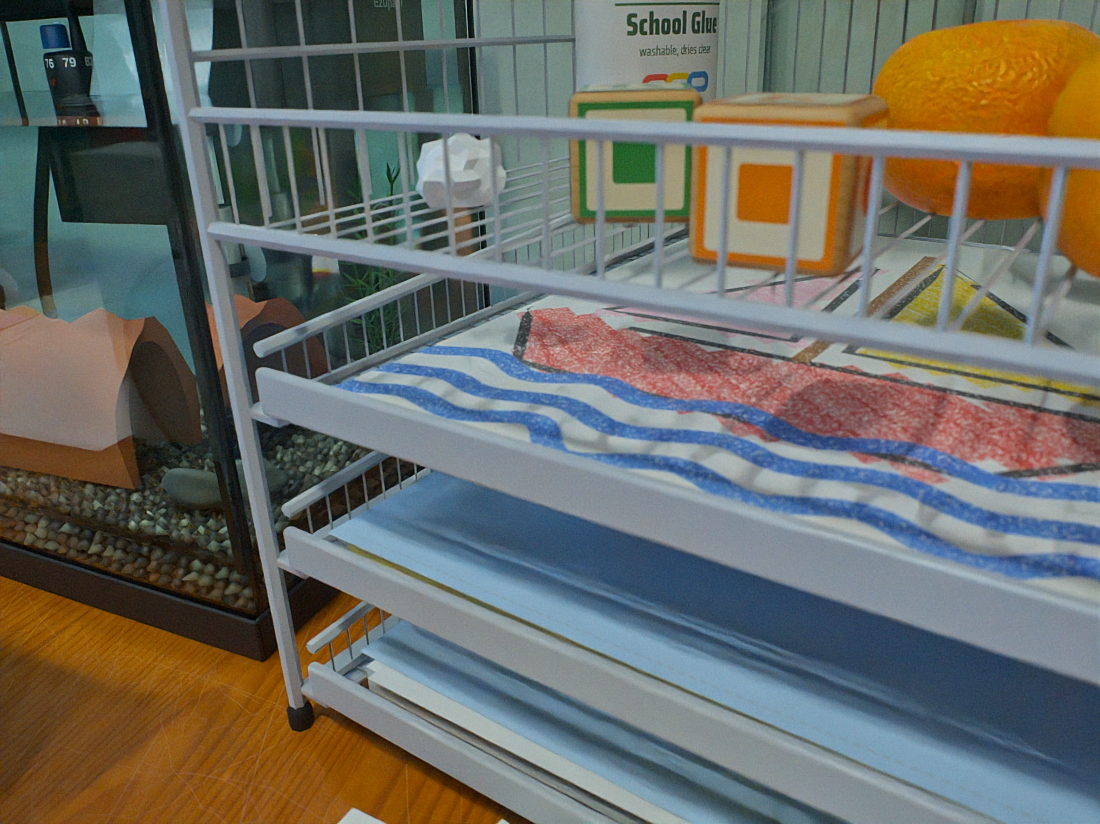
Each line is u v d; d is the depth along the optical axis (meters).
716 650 0.213
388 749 0.292
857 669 0.204
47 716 0.310
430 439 0.210
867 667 0.205
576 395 0.245
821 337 0.145
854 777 0.172
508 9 0.565
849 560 0.156
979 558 0.164
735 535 0.168
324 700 0.286
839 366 0.259
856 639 0.215
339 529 0.271
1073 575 0.158
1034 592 0.139
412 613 0.239
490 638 0.223
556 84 0.573
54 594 0.380
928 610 0.150
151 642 0.348
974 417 0.223
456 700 0.267
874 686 0.199
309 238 0.211
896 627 0.218
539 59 0.571
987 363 0.131
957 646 0.211
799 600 0.230
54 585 0.376
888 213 0.534
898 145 0.127
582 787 0.236
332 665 0.296
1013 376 0.248
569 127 0.159
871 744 0.183
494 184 0.175
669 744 0.248
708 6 0.310
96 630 0.356
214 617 0.336
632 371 0.261
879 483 0.193
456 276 0.187
